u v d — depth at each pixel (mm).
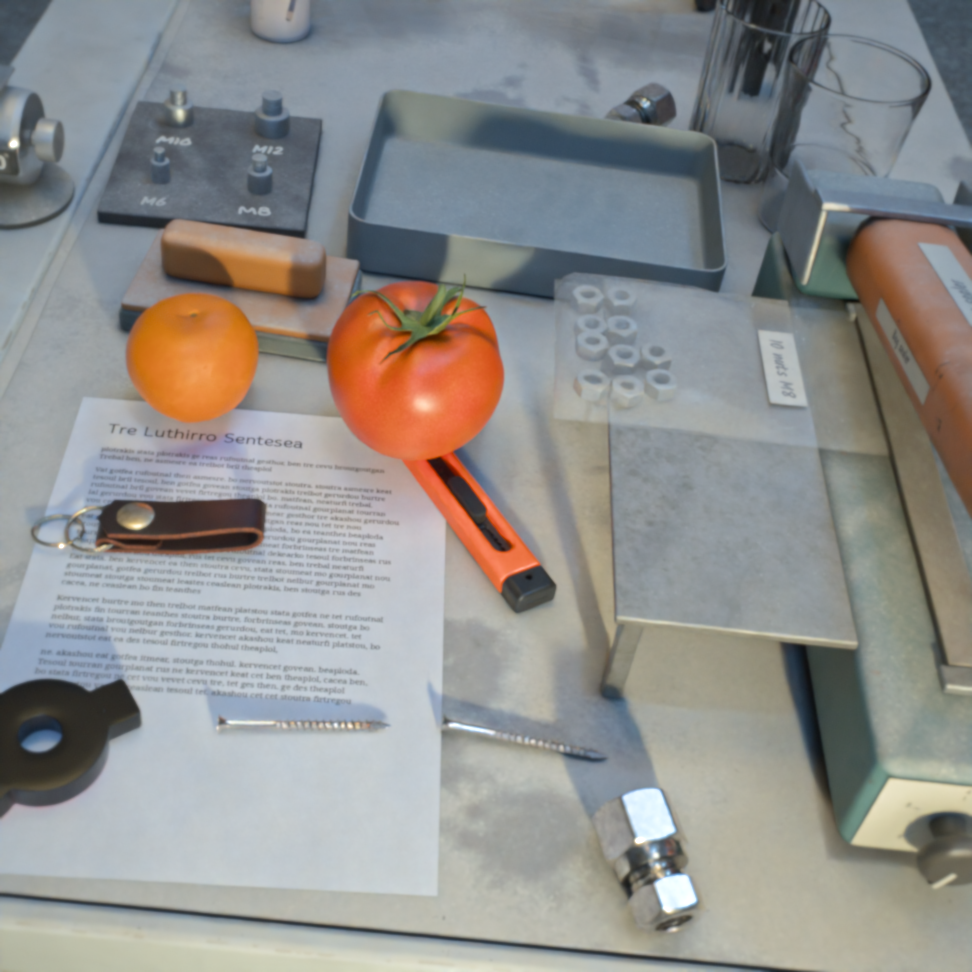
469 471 591
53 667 489
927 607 483
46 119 663
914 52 948
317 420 603
